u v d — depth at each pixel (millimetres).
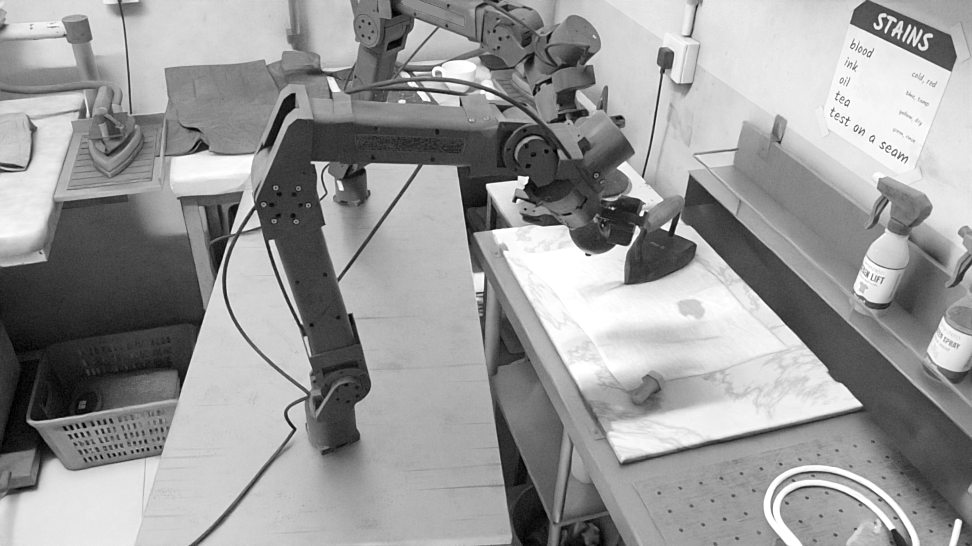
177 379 2224
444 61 2165
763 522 906
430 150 767
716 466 975
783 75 1351
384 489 917
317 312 840
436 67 2034
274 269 868
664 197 1825
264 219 740
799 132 1333
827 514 918
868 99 1168
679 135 1719
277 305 1201
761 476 963
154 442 2072
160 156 1674
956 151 1030
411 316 1188
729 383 1089
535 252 1349
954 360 970
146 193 2262
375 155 757
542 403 1522
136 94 2094
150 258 2385
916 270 1099
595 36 1039
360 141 740
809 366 1123
